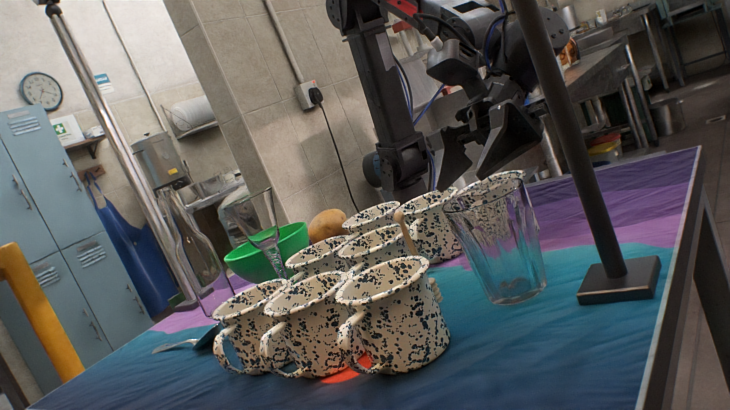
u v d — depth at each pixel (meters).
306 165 1.939
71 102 3.960
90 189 3.887
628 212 0.643
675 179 0.685
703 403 1.455
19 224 3.154
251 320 0.599
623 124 3.960
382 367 0.486
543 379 0.403
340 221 1.052
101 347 3.362
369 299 0.470
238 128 1.788
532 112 0.582
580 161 0.458
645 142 3.331
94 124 4.051
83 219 3.434
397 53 2.549
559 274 0.559
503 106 0.579
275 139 1.851
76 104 3.985
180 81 4.709
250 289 0.674
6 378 3.338
